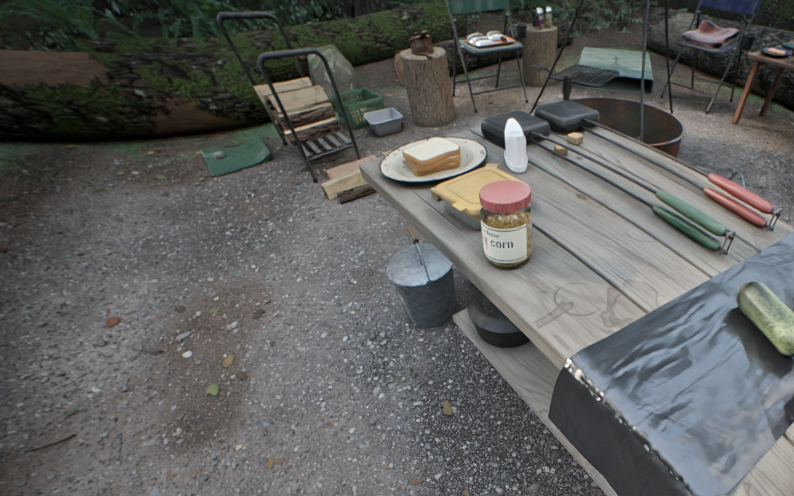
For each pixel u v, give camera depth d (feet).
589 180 2.577
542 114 3.027
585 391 1.676
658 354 1.742
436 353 4.870
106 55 7.771
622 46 13.783
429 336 5.026
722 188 2.368
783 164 8.295
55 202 6.856
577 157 2.782
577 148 2.877
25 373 4.664
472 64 11.368
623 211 2.364
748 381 1.681
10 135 7.858
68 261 5.951
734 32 8.757
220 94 8.369
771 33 10.236
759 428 1.558
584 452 1.893
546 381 3.353
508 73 11.441
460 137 2.836
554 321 1.835
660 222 2.315
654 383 1.652
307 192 7.206
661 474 1.502
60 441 4.125
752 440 1.528
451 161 2.599
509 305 1.902
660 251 2.150
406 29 12.187
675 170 2.734
